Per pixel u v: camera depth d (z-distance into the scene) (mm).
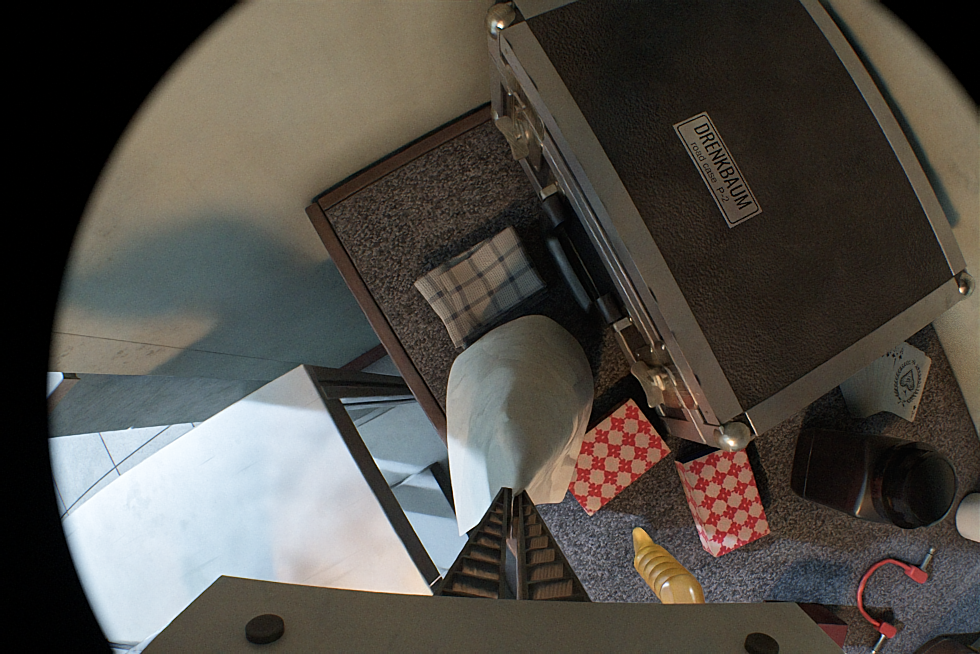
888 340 325
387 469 1055
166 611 409
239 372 717
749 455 464
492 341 367
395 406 1055
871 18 340
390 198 421
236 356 653
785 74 313
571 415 299
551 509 443
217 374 667
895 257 325
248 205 373
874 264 323
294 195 401
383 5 263
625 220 301
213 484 413
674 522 457
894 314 326
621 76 300
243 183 344
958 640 504
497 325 429
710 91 307
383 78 330
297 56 263
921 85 343
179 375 584
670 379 335
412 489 964
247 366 716
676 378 339
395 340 424
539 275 414
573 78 297
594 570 449
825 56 317
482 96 424
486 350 358
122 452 1119
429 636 72
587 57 297
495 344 358
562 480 410
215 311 499
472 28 329
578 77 297
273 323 631
